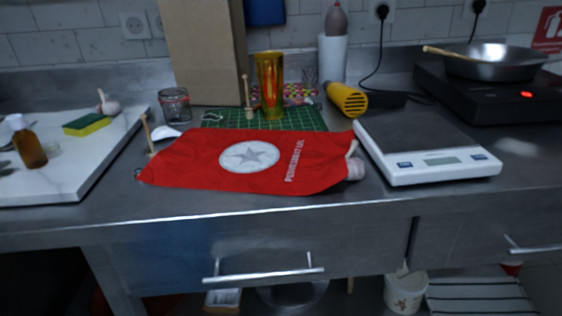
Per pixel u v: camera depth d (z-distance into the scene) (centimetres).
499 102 67.5
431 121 66.6
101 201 54.5
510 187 52.3
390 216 52.7
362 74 110.0
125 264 55.2
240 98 88.3
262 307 107.8
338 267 59.5
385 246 57.7
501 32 109.0
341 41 93.9
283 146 67.8
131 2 96.5
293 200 52.1
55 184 55.4
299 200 52.1
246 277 52.9
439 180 53.2
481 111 68.3
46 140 71.2
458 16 105.4
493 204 53.1
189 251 54.8
